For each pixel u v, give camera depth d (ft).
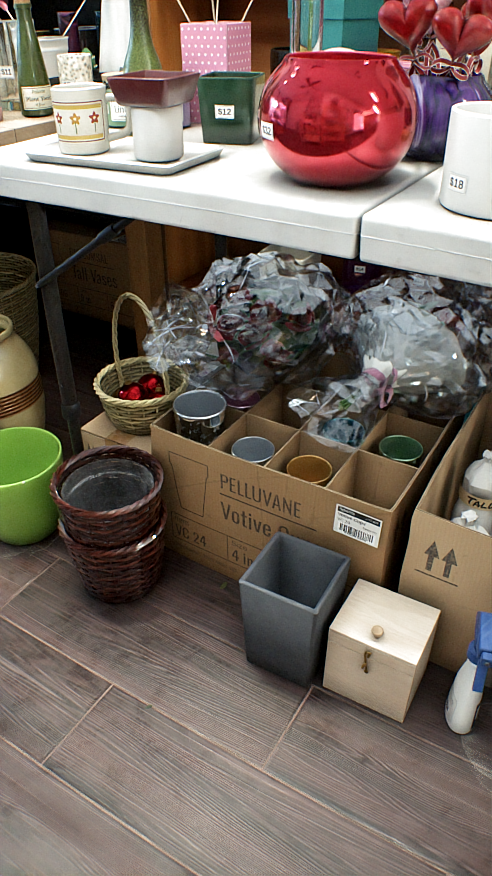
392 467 3.604
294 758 3.135
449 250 2.052
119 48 4.407
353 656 3.208
